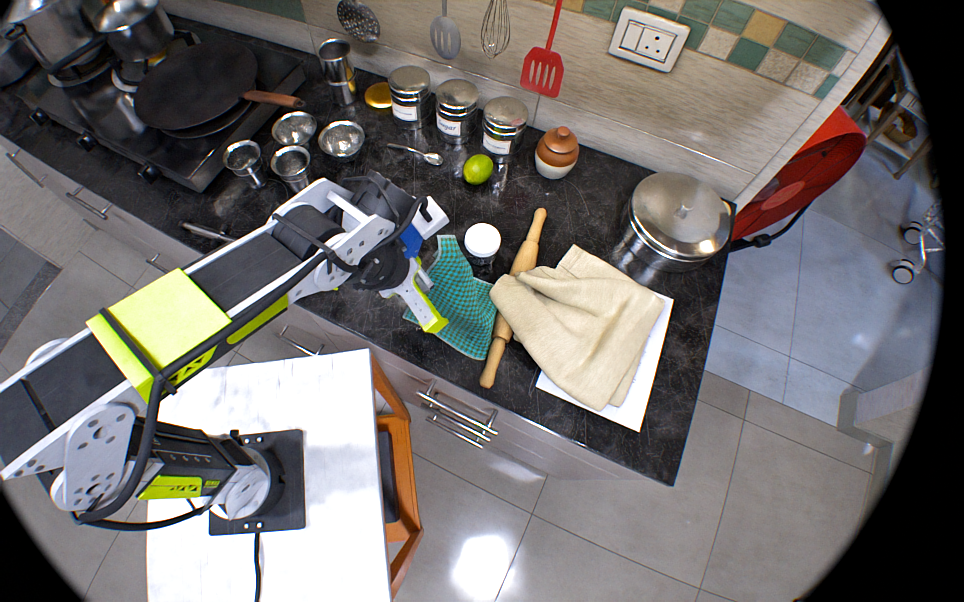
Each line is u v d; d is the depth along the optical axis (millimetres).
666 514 1330
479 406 857
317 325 964
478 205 875
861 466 1349
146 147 858
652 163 902
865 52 526
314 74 1068
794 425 1443
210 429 654
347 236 365
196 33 1040
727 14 595
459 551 1299
